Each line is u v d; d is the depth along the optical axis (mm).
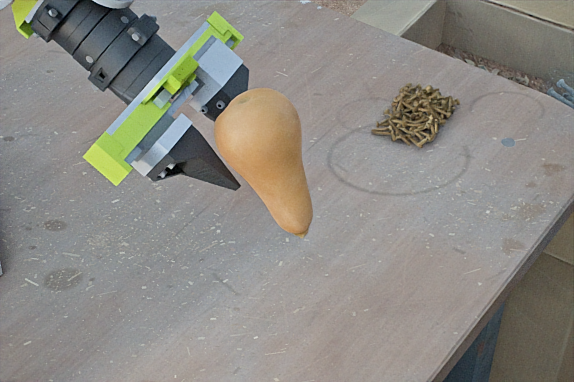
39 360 968
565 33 1489
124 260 1055
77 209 1104
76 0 845
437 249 1070
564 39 1495
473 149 1177
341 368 965
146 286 1031
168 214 1101
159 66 862
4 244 1068
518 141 1187
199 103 919
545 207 1114
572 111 1225
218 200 1116
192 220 1095
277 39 1316
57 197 1116
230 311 1011
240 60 920
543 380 1487
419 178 1143
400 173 1148
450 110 1209
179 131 853
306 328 997
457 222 1097
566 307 1389
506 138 1189
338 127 1200
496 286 1037
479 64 1571
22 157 1159
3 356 971
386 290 1031
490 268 1053
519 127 1204
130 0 846
